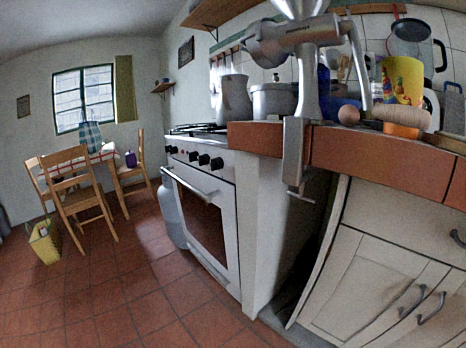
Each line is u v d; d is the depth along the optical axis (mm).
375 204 244
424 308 144
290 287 758
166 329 571
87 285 693
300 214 581
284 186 441
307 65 201
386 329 217
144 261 1005
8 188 850
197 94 1496
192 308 710
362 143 169
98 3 675
